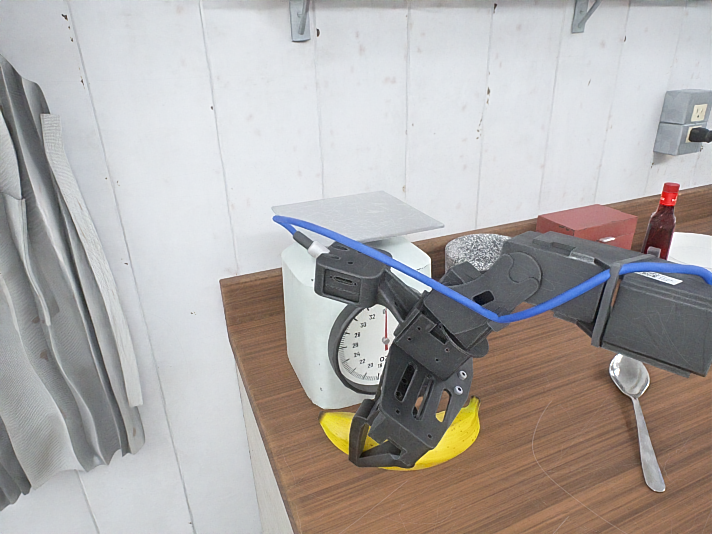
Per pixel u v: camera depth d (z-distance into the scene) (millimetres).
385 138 730
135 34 559
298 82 650
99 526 786
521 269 281
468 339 321
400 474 463
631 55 857
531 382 581
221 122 631
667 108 924
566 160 888
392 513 425
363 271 327
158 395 741
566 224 806
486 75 761
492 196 852
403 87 711
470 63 739
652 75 894
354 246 265
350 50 661
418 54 702
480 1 709
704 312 215
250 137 652
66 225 565
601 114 880
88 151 584
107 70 561
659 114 938
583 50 813
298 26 619
